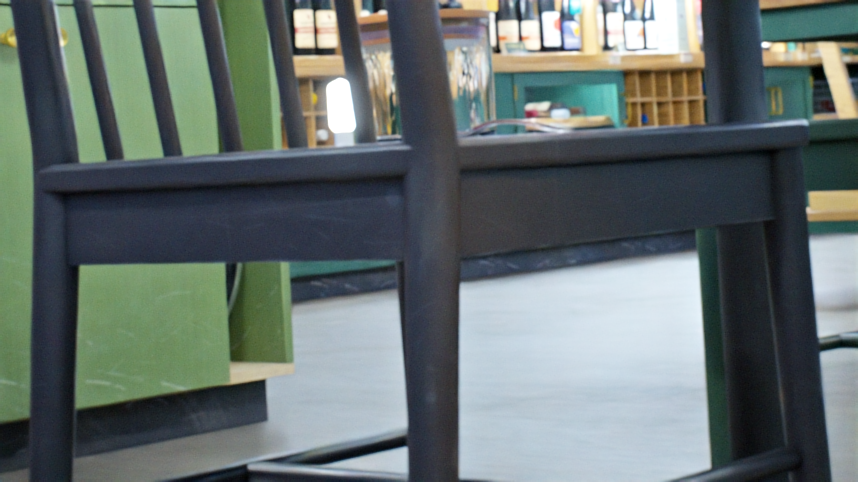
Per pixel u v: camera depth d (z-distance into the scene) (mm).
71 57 3179
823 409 1544
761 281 1839
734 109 1849
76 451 3208
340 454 1705
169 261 1426
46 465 1479
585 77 7391
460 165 1271
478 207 1290
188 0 3364
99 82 1476
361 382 4000
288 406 3691
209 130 3373
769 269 1552
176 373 3278
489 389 3756
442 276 1250
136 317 3228
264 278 3519
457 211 1263
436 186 1255
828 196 5407
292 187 1345
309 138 6414
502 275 6978
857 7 5257
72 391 1495
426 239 1251
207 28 1390
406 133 1266
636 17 7901
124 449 3271
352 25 1307
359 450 1723
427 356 1243
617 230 1396
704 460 2802
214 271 3354
